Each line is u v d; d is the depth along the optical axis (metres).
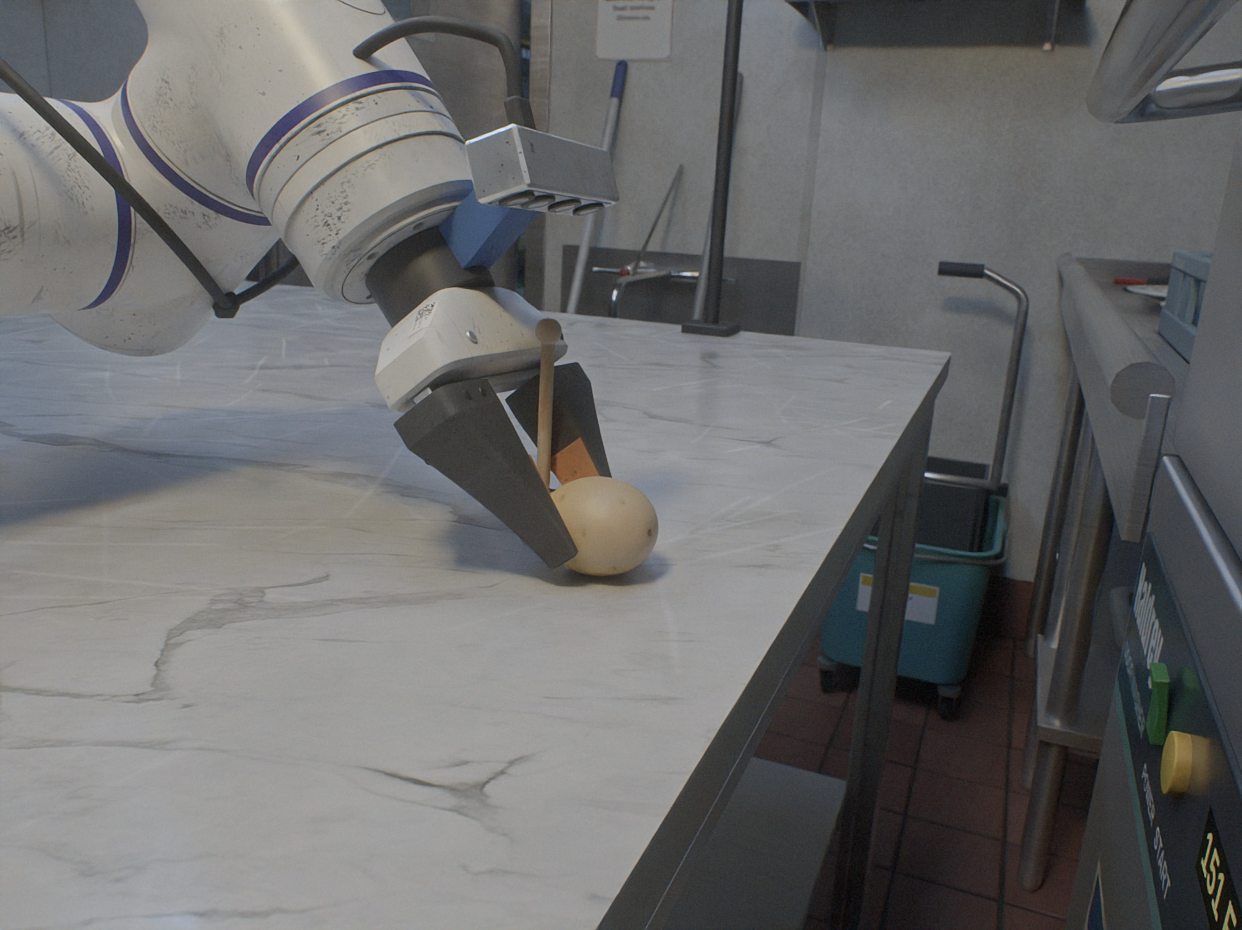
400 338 0.418
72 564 0.432
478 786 0.288
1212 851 0.338
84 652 0.355
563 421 0.474
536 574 0.446
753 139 2.341
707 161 2.395
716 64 2.334
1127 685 0.563
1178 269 1.134
